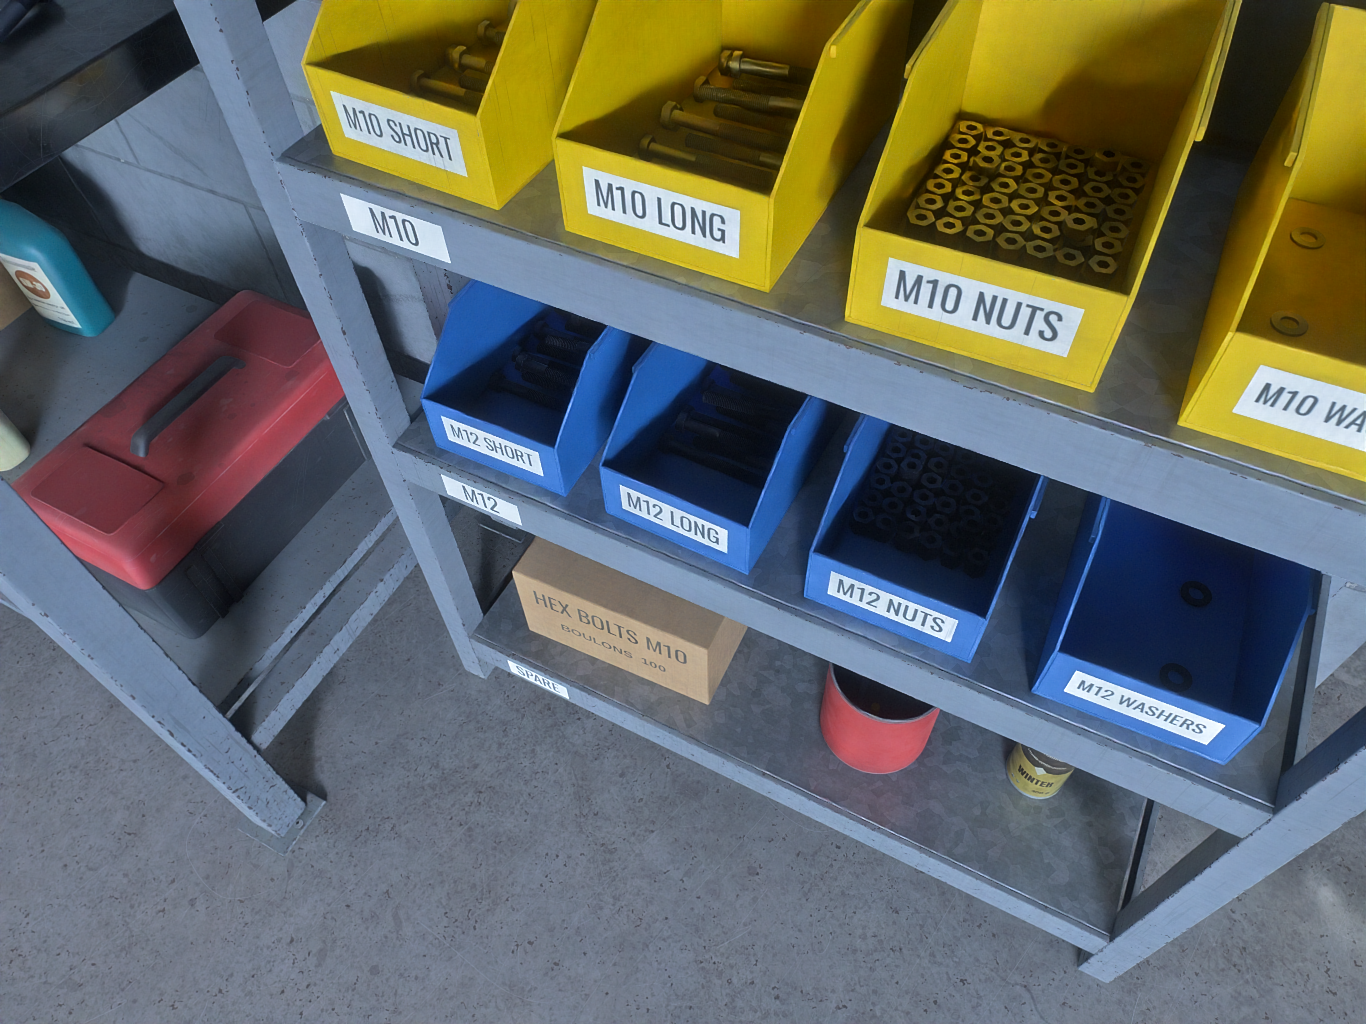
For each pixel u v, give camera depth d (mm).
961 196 633
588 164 600
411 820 1246
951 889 1180
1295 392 489
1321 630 839
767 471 918
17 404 1402
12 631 1430
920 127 595
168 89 1265
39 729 1334
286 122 710
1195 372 539
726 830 1230
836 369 599
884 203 572
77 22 676
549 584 1150
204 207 1434
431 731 1320
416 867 1210
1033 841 1095
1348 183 628
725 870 1200
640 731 1226
